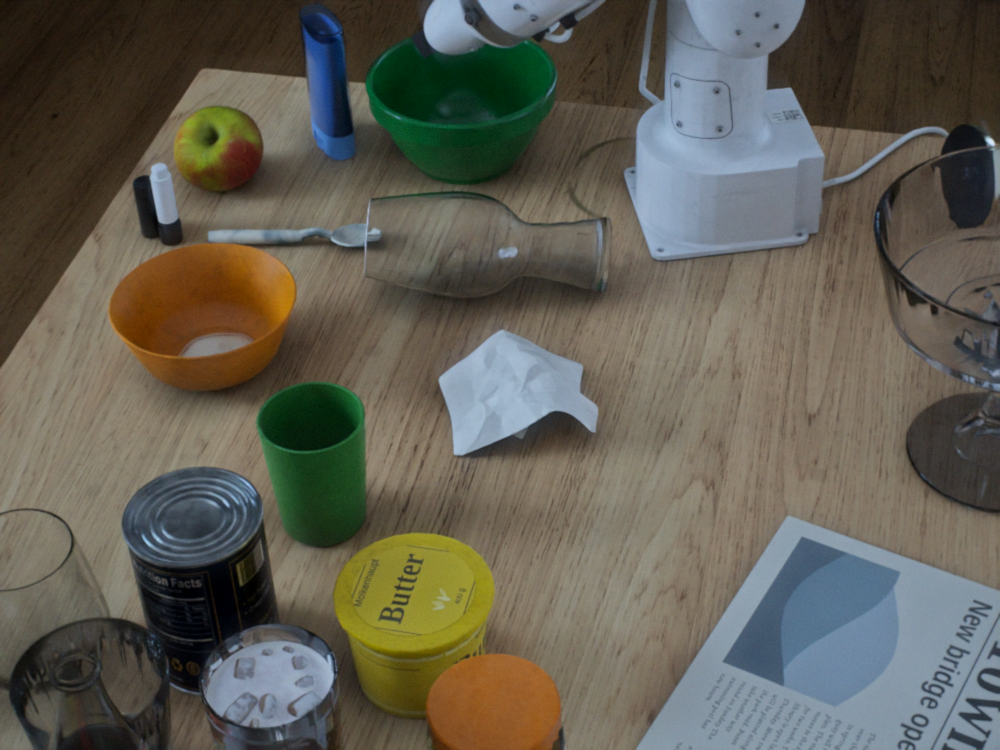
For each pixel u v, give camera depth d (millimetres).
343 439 1291
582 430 1366
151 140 3058
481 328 1460
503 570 1262
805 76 3136
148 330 1441
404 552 1173
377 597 1145
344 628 1131
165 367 1368
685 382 1403
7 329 2693
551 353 1400
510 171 1623
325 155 1652
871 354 1420
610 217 1566
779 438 1352
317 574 1266
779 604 1219
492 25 1428
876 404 1377
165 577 1121
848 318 1454
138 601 1252
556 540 1282
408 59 1642
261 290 1453
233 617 1150
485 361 1378
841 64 3161
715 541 1276
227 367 1369
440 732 1022
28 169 3005
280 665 1019
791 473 1324
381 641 1118
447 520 1300
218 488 1165
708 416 1373
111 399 1411
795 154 1493
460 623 1127
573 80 3152
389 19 3330
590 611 1231
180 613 1140
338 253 1541
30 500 1330
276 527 1301
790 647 1191
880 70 3142
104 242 1565
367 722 1167
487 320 1468
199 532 1136
